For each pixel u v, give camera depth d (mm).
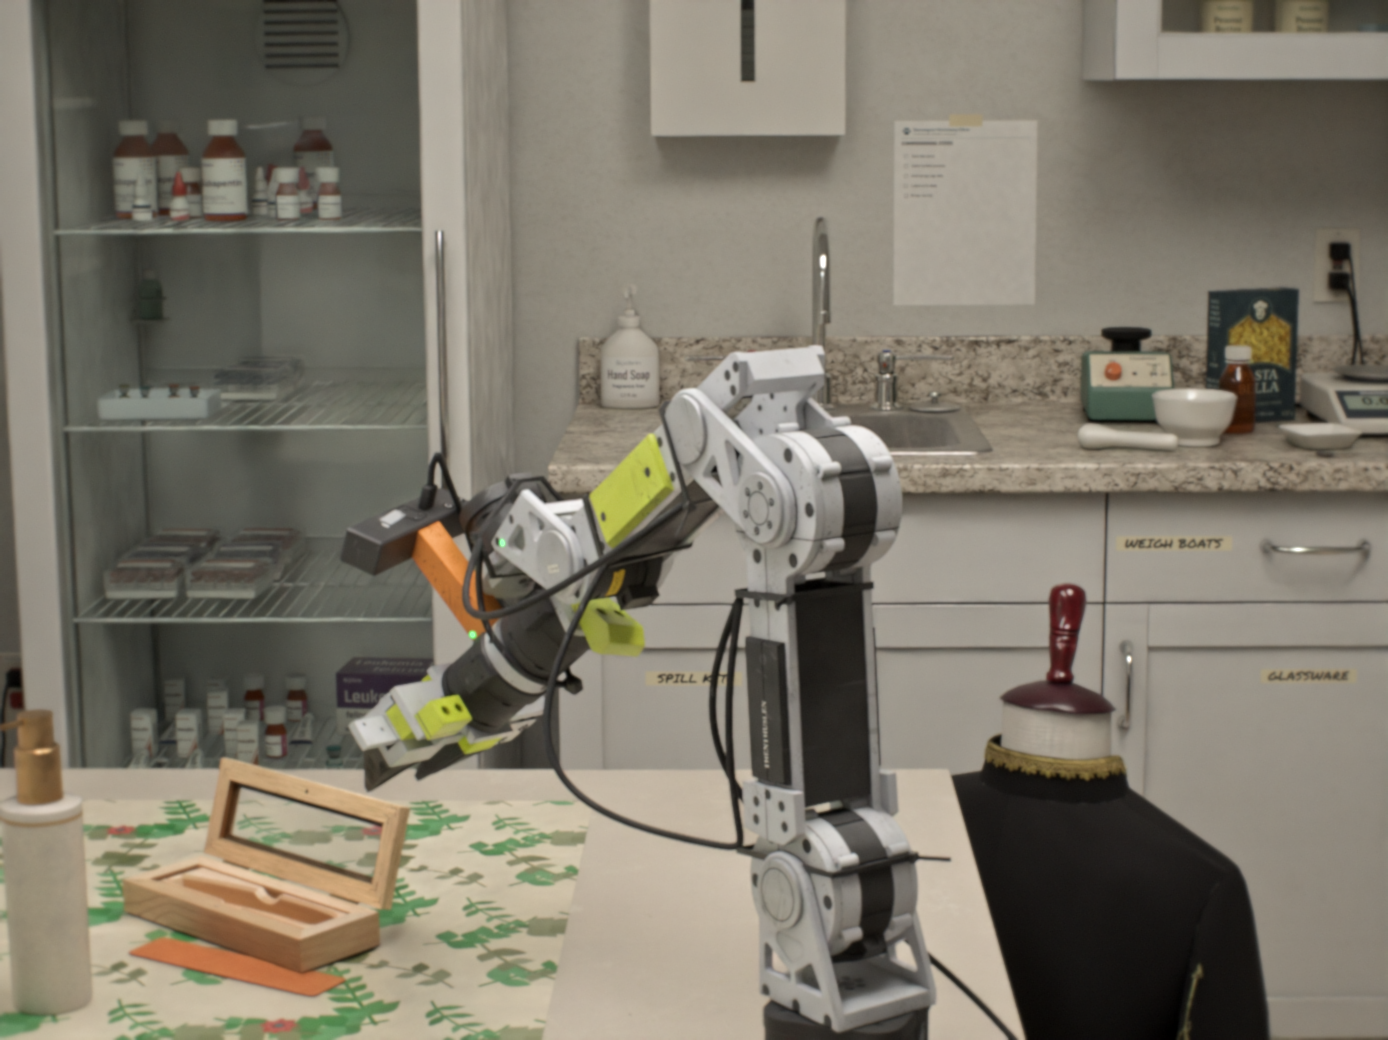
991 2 3684
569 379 3793
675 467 1476
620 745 3275
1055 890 2380
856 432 1431
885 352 3639
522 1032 1649
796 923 1431
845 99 3712
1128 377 3511
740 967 1770
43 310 3137
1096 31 3540
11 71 3080
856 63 3702
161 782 2245
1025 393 3761
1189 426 3271
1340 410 3369
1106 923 2348
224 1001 1706
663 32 3591
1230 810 3279
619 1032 1650
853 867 1418
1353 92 3698
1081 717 2422
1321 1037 3325
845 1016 1414
